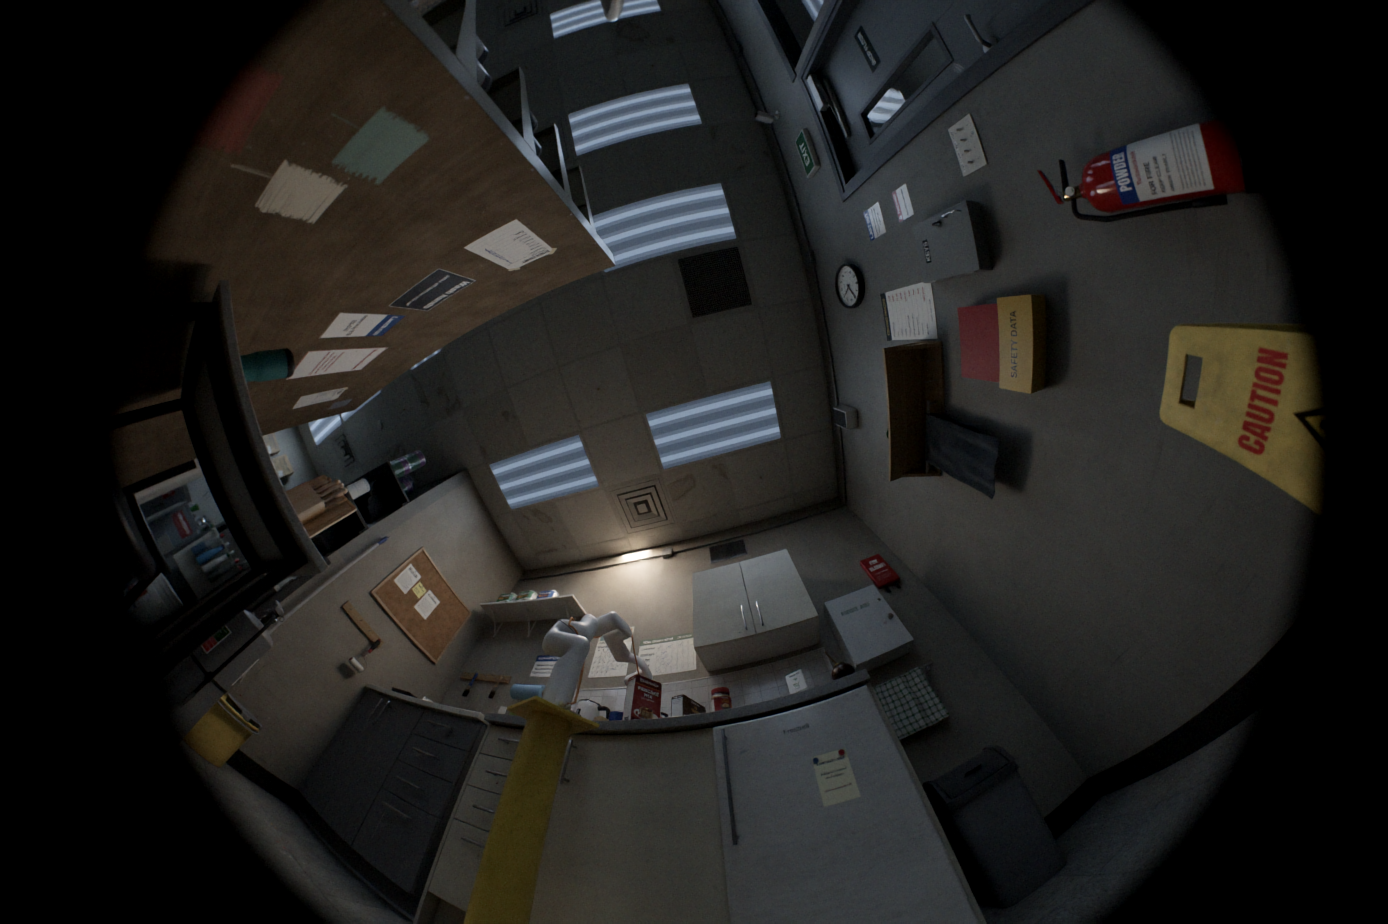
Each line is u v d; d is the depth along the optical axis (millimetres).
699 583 1798
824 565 2008
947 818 337
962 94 347
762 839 352
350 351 648
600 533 2743
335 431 1997
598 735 720
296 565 223
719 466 2602
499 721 718
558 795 496
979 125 382
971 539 1070
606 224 1827
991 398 835
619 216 1815
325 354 534
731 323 2197
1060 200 279
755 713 712
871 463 1986
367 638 910
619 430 2414
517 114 379
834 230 1468
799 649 1423
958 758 588
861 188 1066
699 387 2352
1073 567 525
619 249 1914
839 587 1767
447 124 204
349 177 158
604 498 2617
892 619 1265
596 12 880
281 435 1556
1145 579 263
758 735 639
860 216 1186
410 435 2187
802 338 2278
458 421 2220
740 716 713
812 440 2595
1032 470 698
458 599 1800
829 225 1492
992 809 271
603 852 341
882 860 227
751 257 2023
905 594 1512
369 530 1196
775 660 1398
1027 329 542
